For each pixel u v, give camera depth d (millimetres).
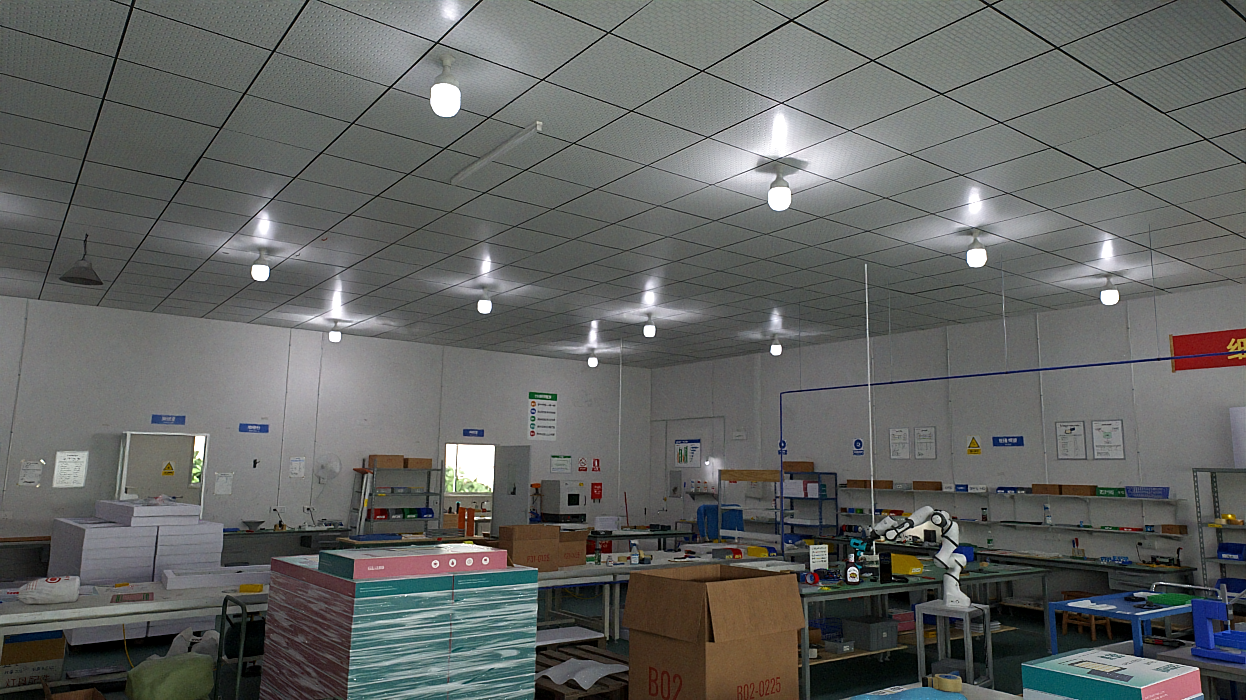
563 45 4044
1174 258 7762
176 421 11279
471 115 4851
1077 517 9737
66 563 7987
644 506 15914
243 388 11822
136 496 13140
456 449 18019
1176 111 4715
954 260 7902
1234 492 8582
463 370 13907
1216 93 4506
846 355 12584
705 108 4709
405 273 8760
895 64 4192
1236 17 3783
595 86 4462
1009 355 10560
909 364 11697
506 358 14427
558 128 5008
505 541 7479
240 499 11652
